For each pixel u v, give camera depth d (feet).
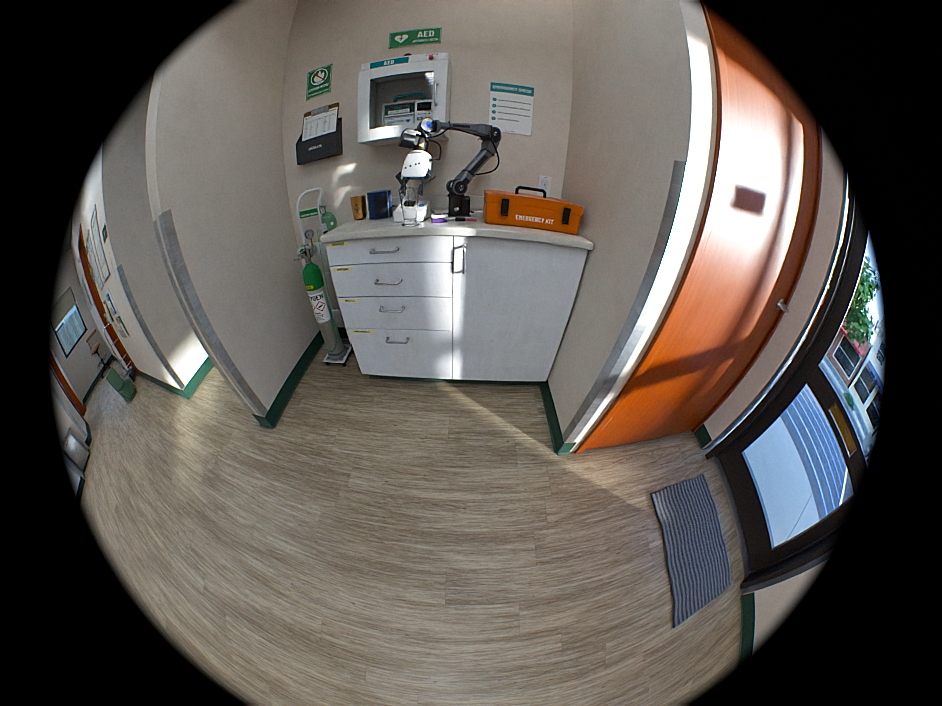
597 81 1.405
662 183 1.195
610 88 1.269
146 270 1.668
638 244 1.693
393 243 2.641
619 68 0.946
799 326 1.069
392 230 2.460
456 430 3.766
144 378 3.192
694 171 0.880
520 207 2.541
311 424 3.579
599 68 1.225
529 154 2.936
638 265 1.736
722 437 2.936
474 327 3.453
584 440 3.179
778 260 1.020
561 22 1.024
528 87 2.122
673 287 1.553
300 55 1.172
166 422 2.566
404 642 1.257
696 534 1.876
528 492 2.974
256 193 2.341
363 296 3.140
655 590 1.437
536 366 3.954
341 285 2.990
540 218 2.609
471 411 4.068
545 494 2.937
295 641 0.806
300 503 2.496
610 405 2.633
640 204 1.547
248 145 1.705
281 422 3.497
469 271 2.892
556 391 3.757
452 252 2.732
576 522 2.563
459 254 2.747
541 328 3.440
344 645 1.029
